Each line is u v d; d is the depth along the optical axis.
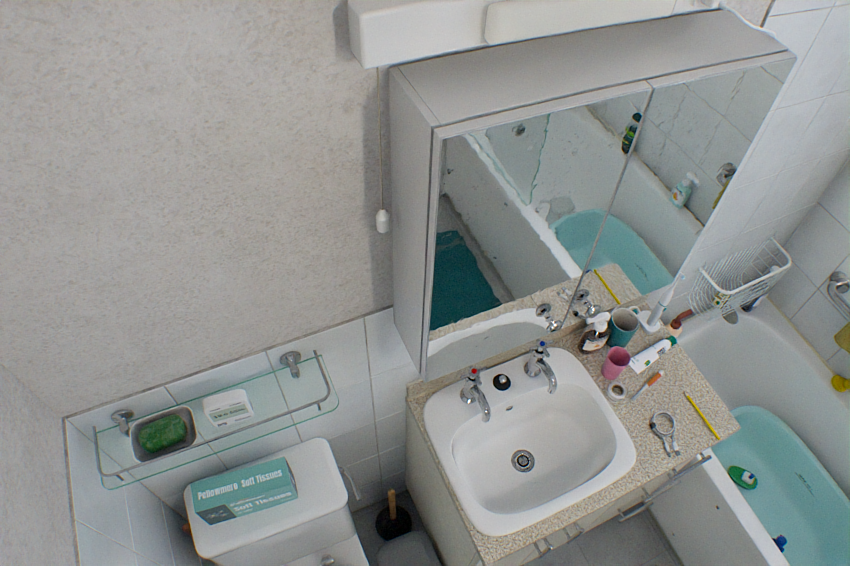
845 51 1.100
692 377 1.493
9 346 0.774
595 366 1.511
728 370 2.157
